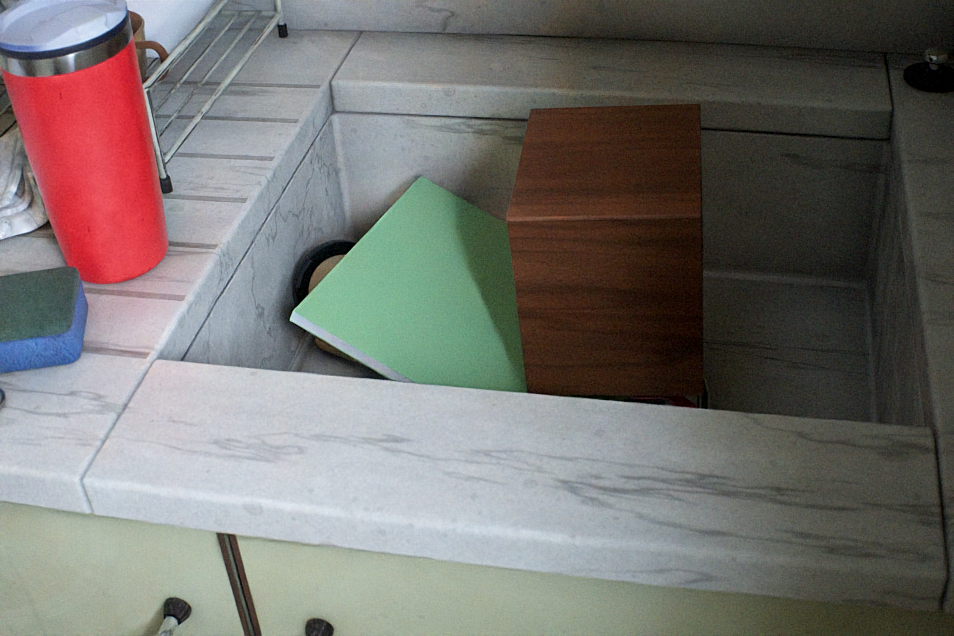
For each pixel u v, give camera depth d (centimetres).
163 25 102.5
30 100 75.1
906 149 91.3
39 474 69.7
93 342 79.1
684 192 82.2
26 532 77.4
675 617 68.9
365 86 105.7
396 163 109.6
